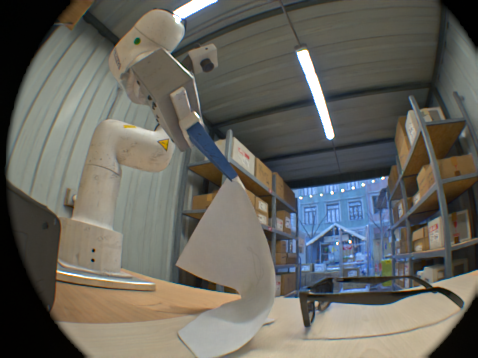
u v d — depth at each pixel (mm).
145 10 1068
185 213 1684
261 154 3051
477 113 872
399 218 2247
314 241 12506
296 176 3774
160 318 165
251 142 2785
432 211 1767
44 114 772
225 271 253
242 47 1482
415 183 2144
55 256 97
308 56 1396
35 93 701
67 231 235
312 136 2582
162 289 333
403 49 1265
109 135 330
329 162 3216
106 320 117
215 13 1175
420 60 1330
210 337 120
